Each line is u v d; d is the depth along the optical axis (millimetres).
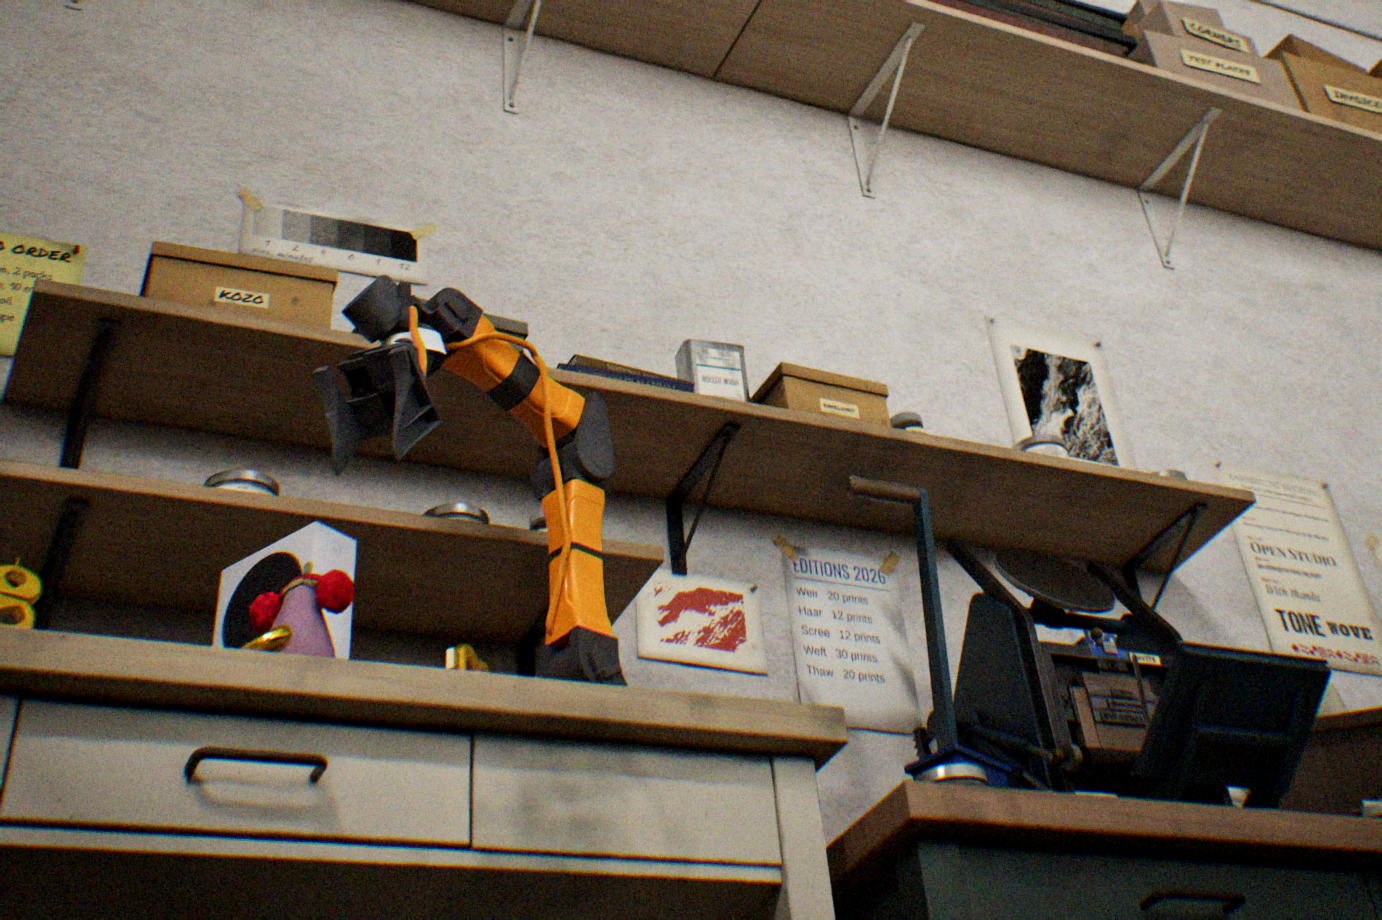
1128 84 3576
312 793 1518
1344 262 4027
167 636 2167
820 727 1754
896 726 2568
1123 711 2241
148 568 2113
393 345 1968
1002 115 3599
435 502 2474
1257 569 3166
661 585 2550
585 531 2025
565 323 2813
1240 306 3715
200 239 2599
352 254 2706
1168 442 3299
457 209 2876
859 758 2505
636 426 2500
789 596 2643
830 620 2646
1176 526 2912
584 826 1611
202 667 1509
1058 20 3561
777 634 2587
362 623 2279
